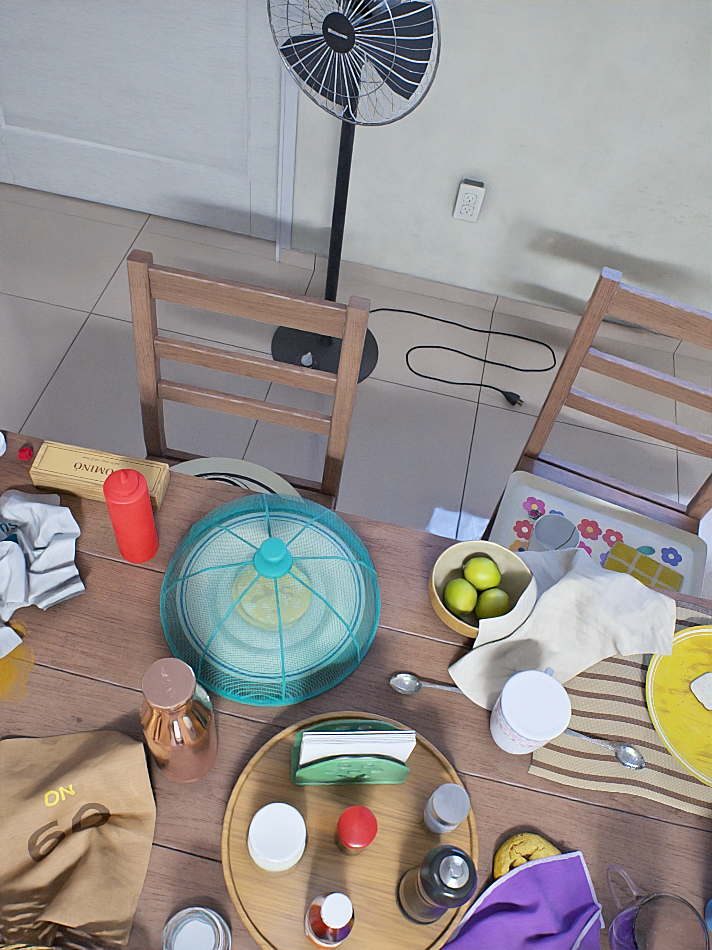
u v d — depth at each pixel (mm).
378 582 1145
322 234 2511
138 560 1116
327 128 2213
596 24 1844
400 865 903
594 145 2083
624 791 1002
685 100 1937
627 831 979
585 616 1044
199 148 2454
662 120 1990
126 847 904
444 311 2575
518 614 1044
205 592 998
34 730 978
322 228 2493
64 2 2163
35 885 867
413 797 949
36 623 1057
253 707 1023
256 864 859
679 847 973
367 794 945
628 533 1596
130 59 2261
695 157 2047
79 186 2666
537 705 945
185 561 1106
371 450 2222
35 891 866
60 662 1030
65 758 942
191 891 893
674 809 1000
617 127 2031
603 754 1030
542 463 1681
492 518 1939
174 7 2113
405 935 862
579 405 1562
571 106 2014
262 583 1083
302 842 823
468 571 1113
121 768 913
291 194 2409
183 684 778
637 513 1604
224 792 959
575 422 2358
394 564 1165
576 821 980
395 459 2212
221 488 1210
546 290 2496
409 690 1054
